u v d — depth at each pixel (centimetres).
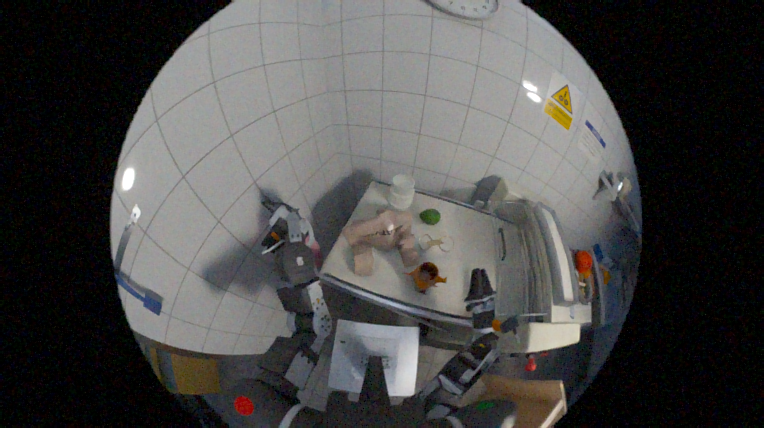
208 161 26.0
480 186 76.2
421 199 71.0
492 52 23.6
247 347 48.8
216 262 35.8
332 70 51.5
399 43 35.2
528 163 52.0
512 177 62.5
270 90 34.7
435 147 70.6
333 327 109.5
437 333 84.0
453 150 67.9
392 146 79.0
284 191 63.6
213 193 31.1
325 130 75.6
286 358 15.7
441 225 62.1
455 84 43.0
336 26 30.3
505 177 64.7
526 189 56.3
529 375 57.0
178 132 12.3
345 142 86.0
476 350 23.8
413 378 54.8
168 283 15.5
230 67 15.5
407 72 45.8
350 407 11.4
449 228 61.2
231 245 42.0
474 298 26.5
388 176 96.2
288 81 39.0
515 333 19.5
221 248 37.7
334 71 51.8
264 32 14.4
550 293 26.6
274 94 37.2
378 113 66.2
